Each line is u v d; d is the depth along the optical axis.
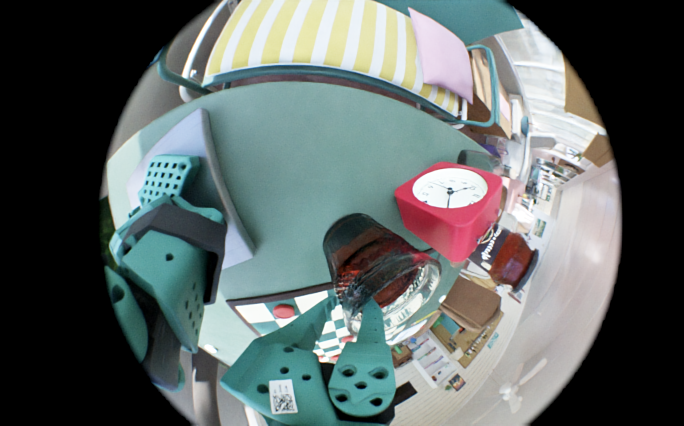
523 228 3.866
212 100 0.056
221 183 0.088
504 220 0.563
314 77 0.539
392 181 0.170
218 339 0.148
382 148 0.147
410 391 1.817
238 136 0.086
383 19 0.183
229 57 0.116
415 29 0.199
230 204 0.099
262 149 0.101
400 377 2.278
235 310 0.141
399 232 0.211
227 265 0.108
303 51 0.205
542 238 4.198
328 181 0.140
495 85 0.286
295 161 0.118
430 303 0.451
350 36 0.210
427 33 0.193
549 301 1.239
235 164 0.094
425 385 1.957
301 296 0.179
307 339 0.063
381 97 0.122
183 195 0.065
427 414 1.169
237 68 0.160
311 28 0.162
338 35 0.199
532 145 0.934
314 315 0.079
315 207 0.145
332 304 0.102
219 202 0.087
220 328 0.143
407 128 0.148
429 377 2.007
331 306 0.101
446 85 0.343
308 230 0.152
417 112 0.143
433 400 1.501
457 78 0.314
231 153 0.088
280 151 0.109
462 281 1.226
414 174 0.180
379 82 0.375
